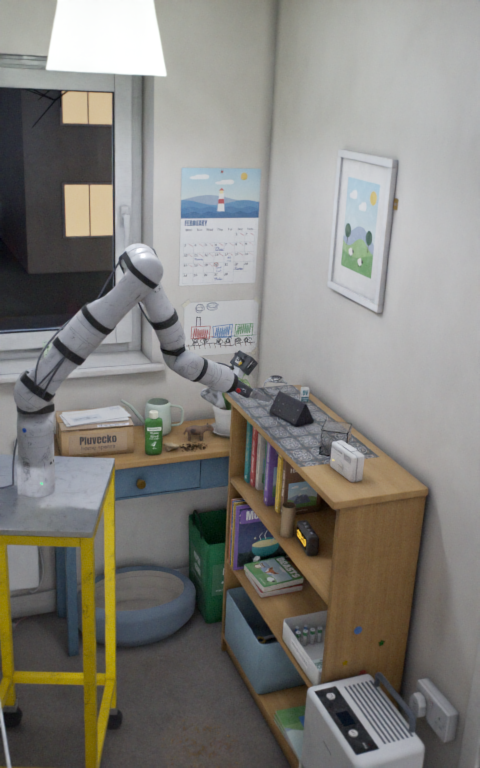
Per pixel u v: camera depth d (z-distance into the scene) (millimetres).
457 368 2074
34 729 2734
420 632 2337
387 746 2086
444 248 2084
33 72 2799
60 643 3150
